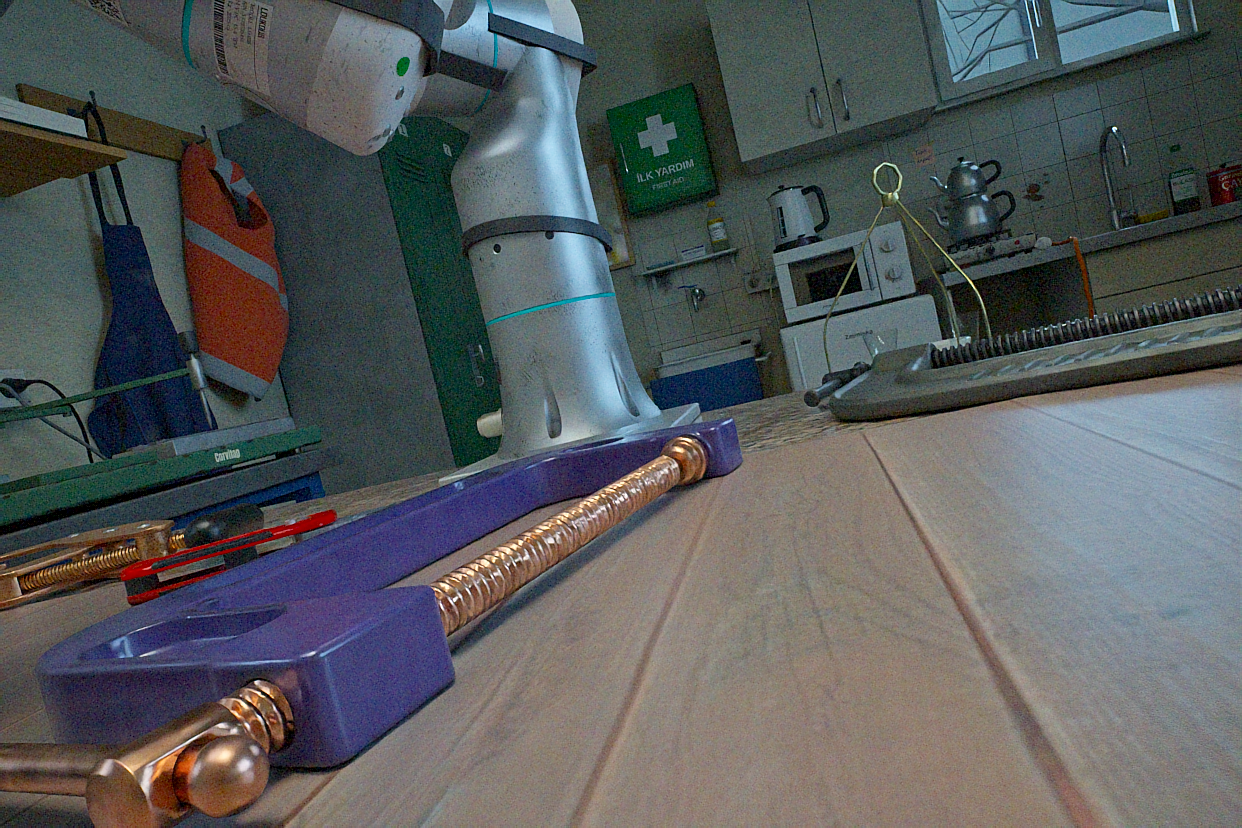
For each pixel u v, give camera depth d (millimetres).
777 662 169
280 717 168
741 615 202
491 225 668
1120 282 2417
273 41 360
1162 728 115
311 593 301
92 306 1775
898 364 592
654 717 157
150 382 1347
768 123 2841
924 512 254
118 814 142
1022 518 225
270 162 2270
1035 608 165
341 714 170
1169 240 2377
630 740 150
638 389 710
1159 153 2843
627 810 127
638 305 3318
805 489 330
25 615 520
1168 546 180
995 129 2950
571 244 677
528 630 232
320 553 308
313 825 147
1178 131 2823
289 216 2274
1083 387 411
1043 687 134
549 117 679
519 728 167
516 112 678
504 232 664
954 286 3043
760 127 2848
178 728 153
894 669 153
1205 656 131
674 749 143
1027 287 2987
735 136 2890
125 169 1949
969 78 2975
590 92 3270
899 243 2633
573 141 699
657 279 3282
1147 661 134
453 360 2331
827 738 134
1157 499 213
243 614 229
